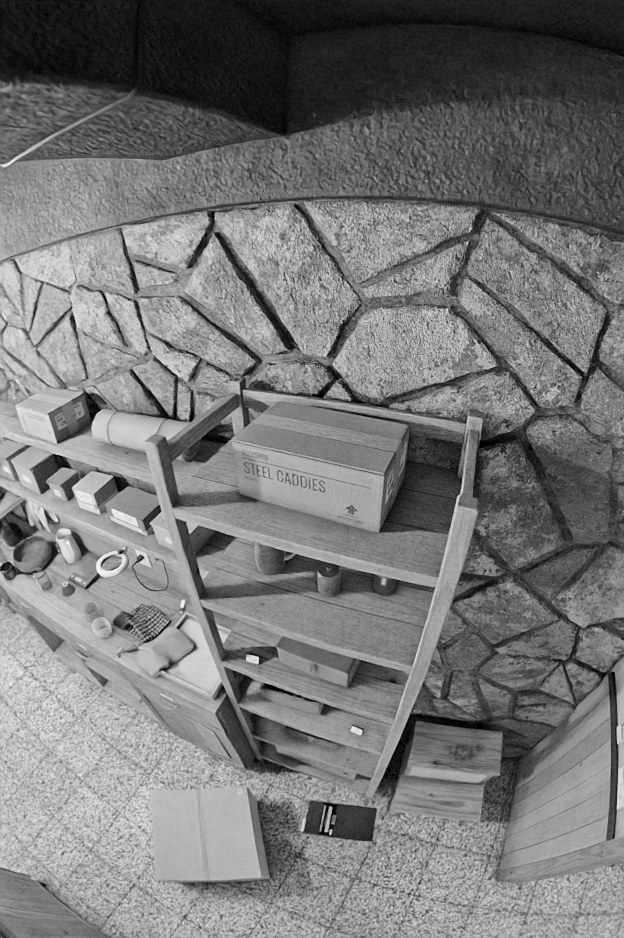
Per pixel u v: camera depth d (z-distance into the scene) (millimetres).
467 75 491
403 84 541
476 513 590
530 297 730
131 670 1404
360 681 1137
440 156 602
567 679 1256
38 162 861
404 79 535
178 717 1541
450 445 958
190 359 1118
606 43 327
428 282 797
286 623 966
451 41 457
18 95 220
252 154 711
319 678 1149
